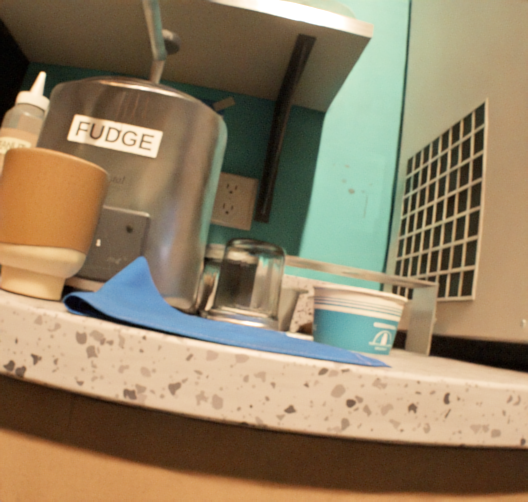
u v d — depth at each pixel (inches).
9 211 10.77
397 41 39.19
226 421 9.20
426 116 32.11
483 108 23.73
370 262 36.51
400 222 33.98
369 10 39.23
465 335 22.50
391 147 37.84
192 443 9.92
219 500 9.84
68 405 9.67
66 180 11.11
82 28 29.17
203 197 17.85
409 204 32.73
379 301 16.59
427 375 9.91
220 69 33.13
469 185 24.22
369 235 36.74
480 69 24.52
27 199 10.75
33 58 34.17
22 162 10.82
